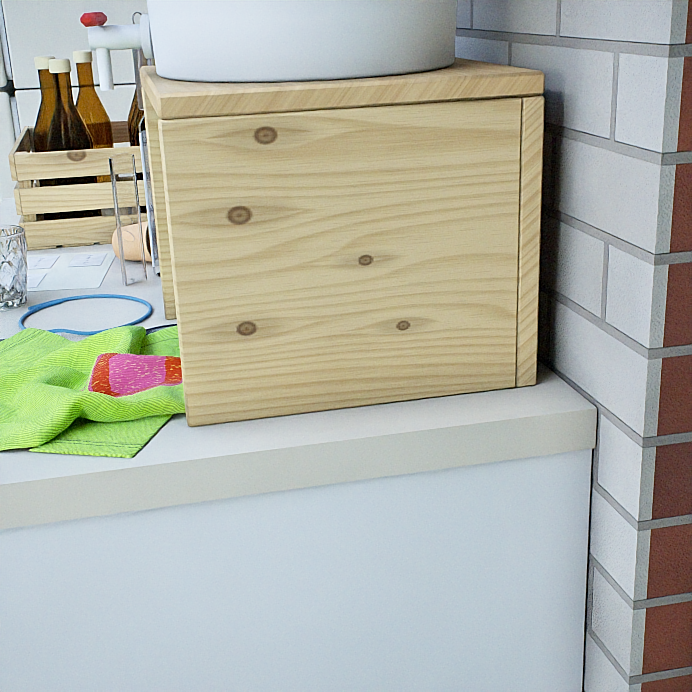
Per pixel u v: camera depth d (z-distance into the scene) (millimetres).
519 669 967
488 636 947
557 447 895
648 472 832
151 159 1119
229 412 887
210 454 831
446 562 912
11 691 857
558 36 894
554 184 934
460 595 927
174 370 958
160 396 897
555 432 890
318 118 825
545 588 945
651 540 854
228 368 874
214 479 833
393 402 921
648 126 761
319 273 865
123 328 1029
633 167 789
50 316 1211
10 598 831
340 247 862
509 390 938
